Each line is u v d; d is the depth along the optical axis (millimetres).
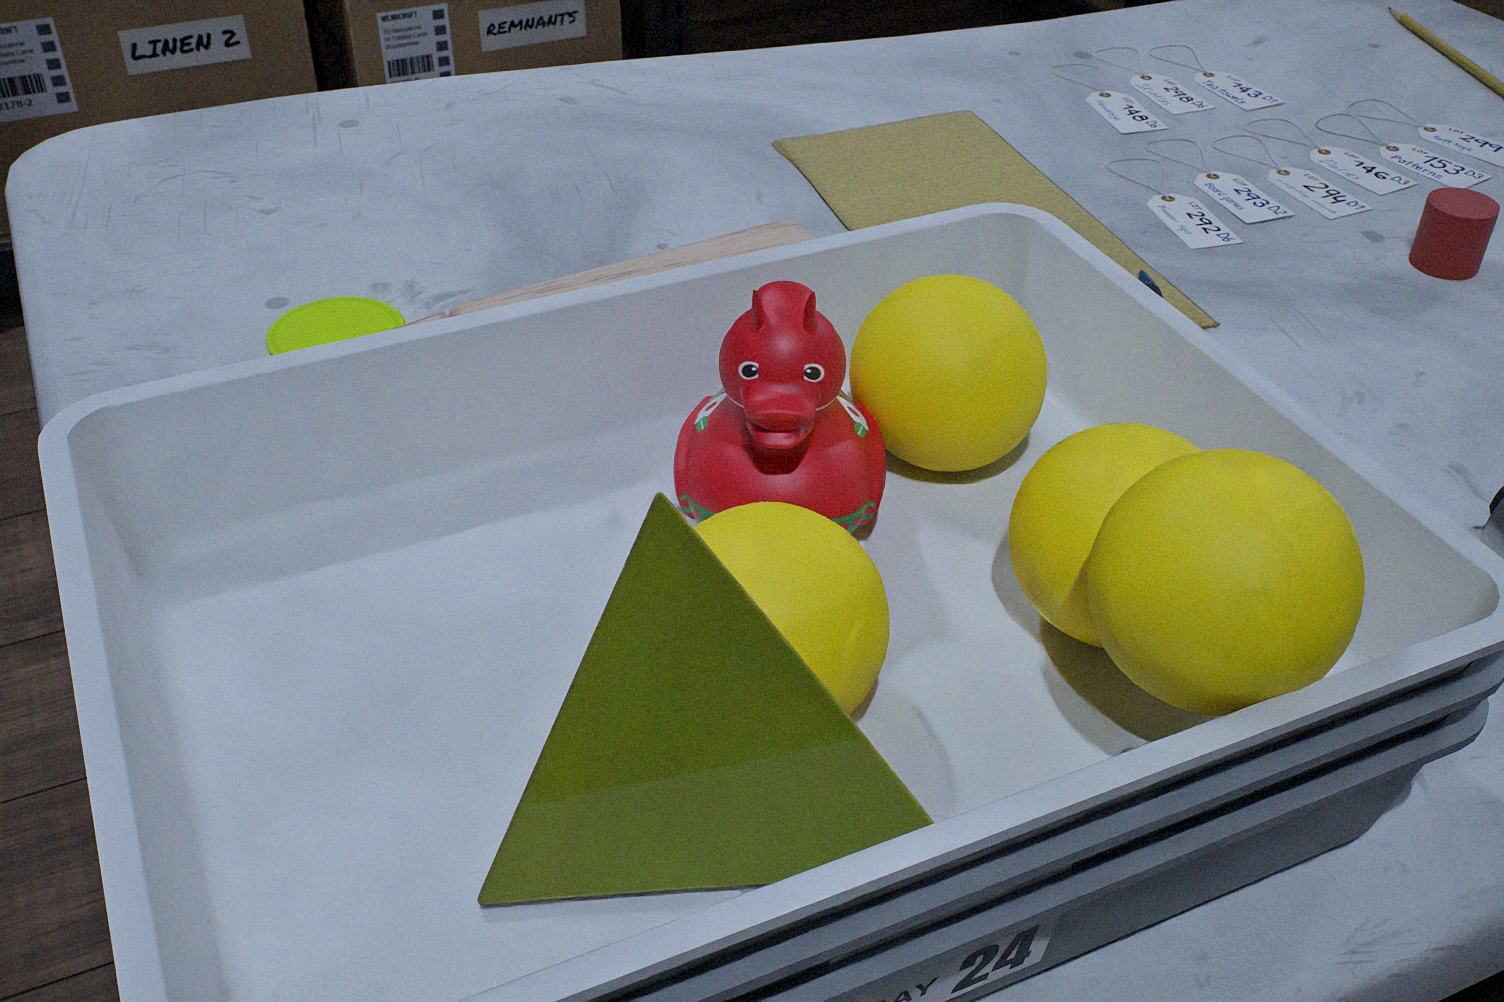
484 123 883
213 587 494
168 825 379
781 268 559
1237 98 923
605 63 957
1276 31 1014
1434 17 1038
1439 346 702
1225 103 919
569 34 2217
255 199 804
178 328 701
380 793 426
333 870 404
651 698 393
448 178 826
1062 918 403
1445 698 410
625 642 391
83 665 385
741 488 482
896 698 458
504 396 534
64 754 1474
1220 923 447
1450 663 394
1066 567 442
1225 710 389
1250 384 494
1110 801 376
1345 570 374
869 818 398
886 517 527
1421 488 616
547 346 533
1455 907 453
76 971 1282
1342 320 719
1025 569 458
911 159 848
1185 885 427
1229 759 391
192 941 353
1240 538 369
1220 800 383
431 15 2114
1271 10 1045
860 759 397
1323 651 375
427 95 914
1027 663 470
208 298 723
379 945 386
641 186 822
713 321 557
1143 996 427
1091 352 564
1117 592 386
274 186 816
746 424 477
